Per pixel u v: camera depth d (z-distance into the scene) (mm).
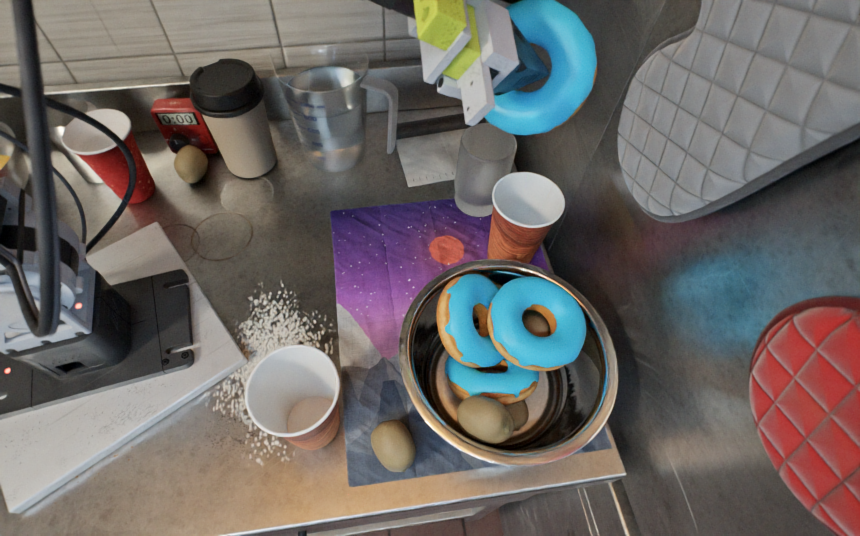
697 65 299
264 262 601
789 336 256
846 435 229
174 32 629
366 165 696
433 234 627
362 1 629
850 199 247
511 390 437
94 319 455
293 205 653
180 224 632
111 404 486
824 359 236
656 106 344
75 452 460
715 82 286
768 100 251
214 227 630
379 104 747
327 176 683
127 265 578
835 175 253
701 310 368
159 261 582
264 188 669
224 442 481
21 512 445
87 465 461
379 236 624
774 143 252
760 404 280
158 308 535
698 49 296
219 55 665
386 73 702
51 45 623
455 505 471
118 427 473
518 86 321
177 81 671
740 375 335
